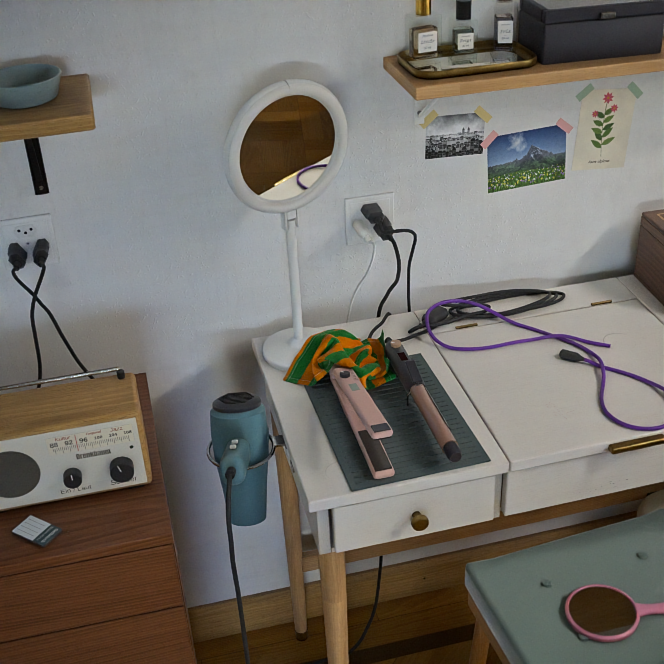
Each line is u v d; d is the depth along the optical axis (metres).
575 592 1.580
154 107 1.536
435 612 2.170
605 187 1.812
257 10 1.498
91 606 1.414
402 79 1.500
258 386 1.850
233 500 1.558
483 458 1.436
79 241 1.618
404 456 1.449
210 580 2.070
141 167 1.580
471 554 2.200
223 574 2.070
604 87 1.707
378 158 1.673
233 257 1.701
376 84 1.605
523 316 1.770
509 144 1.718
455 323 1.760
